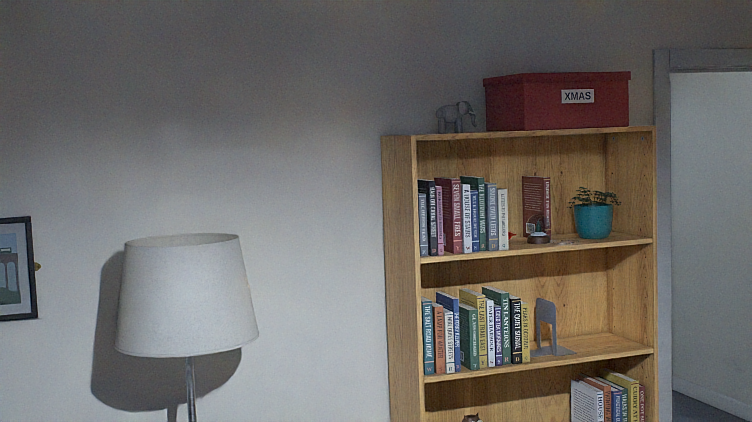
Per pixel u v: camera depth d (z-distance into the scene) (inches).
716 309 224.26
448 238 105.41
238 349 107.02
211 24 103.22
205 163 104.18
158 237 100.73
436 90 112.47
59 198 99.45
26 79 97.48
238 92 104.76
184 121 103.07
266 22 105.18
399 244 105.93
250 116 105.41
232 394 107.19
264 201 106.68
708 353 228.17
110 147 100.74
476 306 105.88
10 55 96.81
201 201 104.35
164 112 102.30
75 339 101.09
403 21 110.44
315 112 107.82
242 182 105.69
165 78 102.06
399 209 105.17
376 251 111.56
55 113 98.66
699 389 231.58
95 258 101.12
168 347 89.79
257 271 107.04
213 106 103.98
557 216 118.28
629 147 114.62
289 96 106.69
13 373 99.29
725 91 216.23
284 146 106.94
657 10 121.64
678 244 236.71
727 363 221.70
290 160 107.30
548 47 116.91
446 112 106.14
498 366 106.70
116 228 101.59
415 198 100.88
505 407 117.95
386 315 112.61
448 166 112.89
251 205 106.23
